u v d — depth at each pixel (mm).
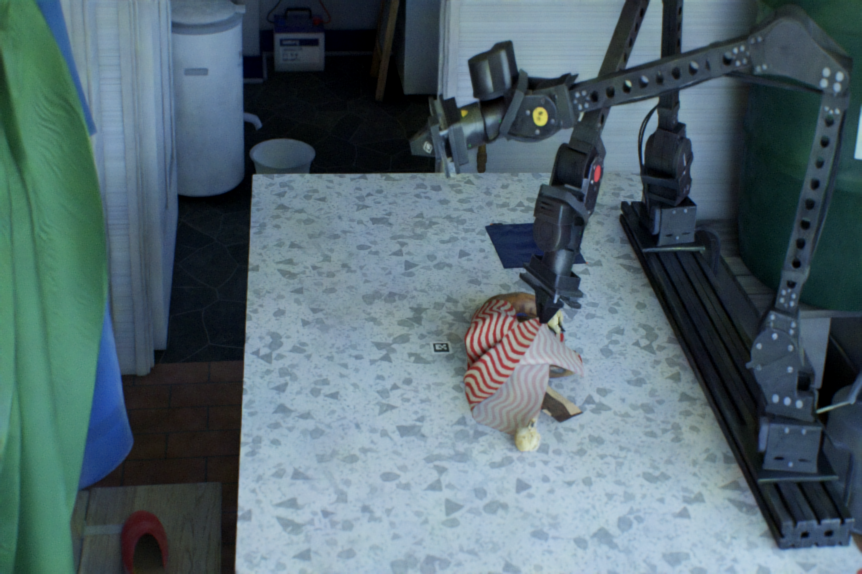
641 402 2305
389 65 6278
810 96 3298
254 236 2778
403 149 5421
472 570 1906
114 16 3527
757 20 3488
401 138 5520
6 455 1724
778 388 2030
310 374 2332
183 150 4787
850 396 3377
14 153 1695
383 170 5232
